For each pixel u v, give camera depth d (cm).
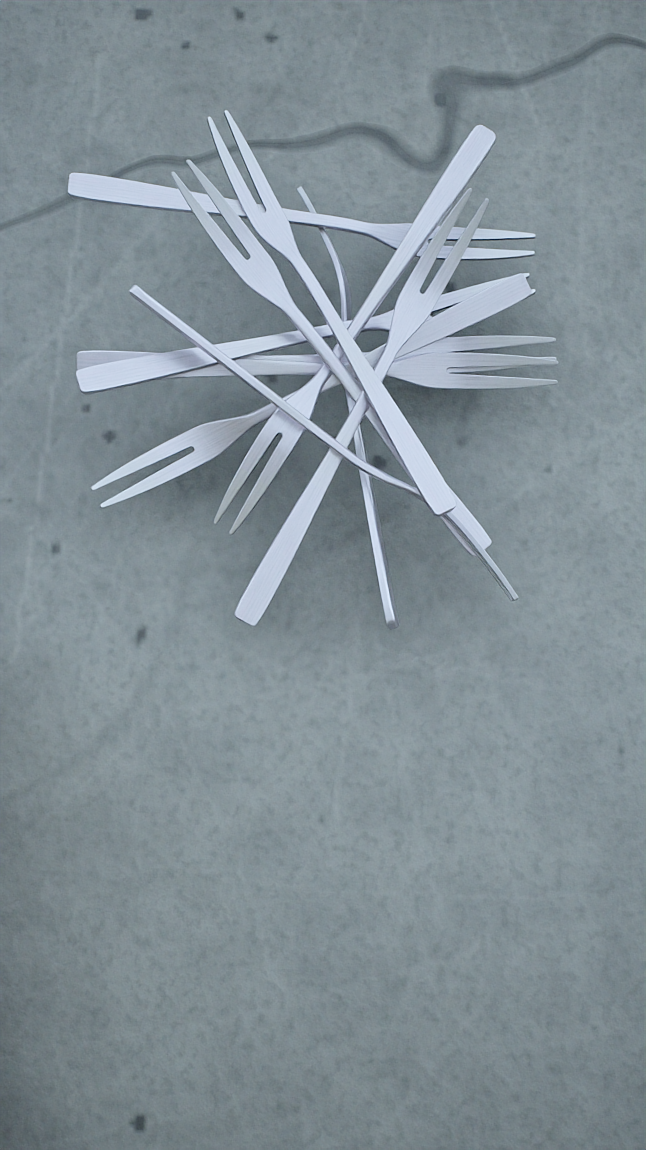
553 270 59.9
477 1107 52.2
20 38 62.7
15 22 62.8
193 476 57.9
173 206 56.7
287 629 56.4
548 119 61.6
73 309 59.7
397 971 53.3
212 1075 52.5
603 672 55.9
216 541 57.3
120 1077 52.5
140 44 62.6
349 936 53.6
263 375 58.9
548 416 58.4
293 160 61.2
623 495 57.6
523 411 58.5
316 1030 52.8
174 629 56.4
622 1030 52.8
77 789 55.0
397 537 57.2
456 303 57.9
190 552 57.2
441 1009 53.0
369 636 56.3
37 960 53.5
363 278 59.9
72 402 58.7
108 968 53.4
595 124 61.5
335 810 54.7
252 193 60.9
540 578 56.8
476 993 53.1
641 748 55.2
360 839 54.4
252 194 60.9
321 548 57.2
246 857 54.3
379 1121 52.1
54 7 63.0
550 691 55.7
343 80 62.1
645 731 55.3
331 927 53.7
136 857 54.3
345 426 54.9
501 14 62.8
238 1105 52.2
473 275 59.9
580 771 55.0
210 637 56.3
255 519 57.5
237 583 56.8
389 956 53.4
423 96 61.9
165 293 59.8
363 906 53.8
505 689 55.8
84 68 62.3
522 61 62.2
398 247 56.1
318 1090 52.3
